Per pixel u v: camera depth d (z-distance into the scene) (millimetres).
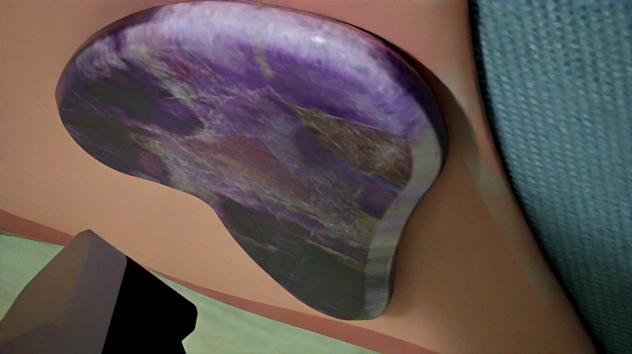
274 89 161
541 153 162
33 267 320
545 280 188
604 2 131
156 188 231
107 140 199
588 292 189
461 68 151
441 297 209
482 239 186
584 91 146
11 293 317
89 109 192
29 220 279
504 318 205
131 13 180
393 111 153
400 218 180
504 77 152
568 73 145
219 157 186
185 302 147
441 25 146
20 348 125
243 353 293
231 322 298
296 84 157
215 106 172
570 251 181
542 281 189
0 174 261
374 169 167
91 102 190
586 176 162
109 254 143
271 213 195
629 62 138
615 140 152
